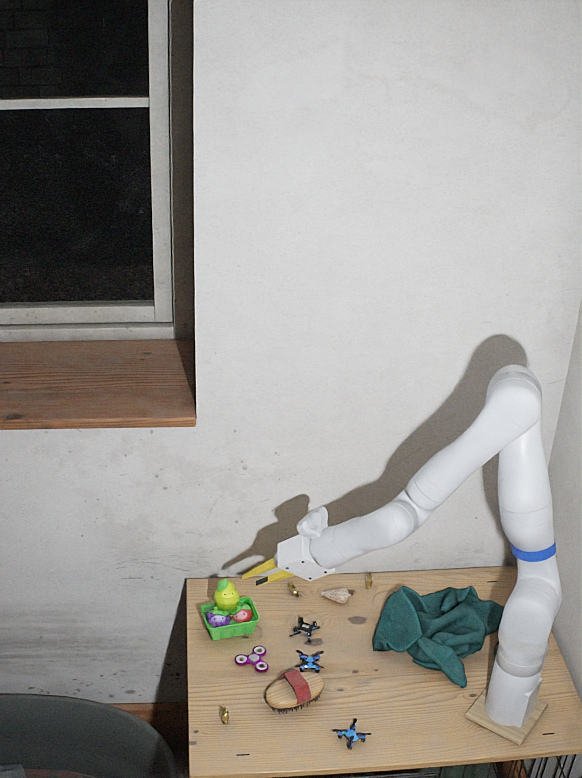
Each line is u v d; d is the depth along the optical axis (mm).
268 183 1791
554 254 1922
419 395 2062
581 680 1982
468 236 1885
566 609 2076
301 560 1810
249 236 1842
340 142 1764
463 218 1864
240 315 1925
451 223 1867
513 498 1643
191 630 2086
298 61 1679
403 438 2115
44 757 2436
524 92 1745
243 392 2016
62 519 2139
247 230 1835
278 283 1898
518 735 1848
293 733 1854
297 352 1980
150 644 2360
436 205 1845
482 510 2241
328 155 1774
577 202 1868
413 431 2108
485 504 2233
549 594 1733
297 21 1642
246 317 1929
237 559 2244
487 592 2226
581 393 1991
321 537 1801
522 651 1762
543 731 1871
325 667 2009
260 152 1759
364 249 1878
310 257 1876
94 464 2072
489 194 1843
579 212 1879
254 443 2083
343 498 2182
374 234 1864
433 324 1978
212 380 1995
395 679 1986
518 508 1642
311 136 1753
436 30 1672
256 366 1988
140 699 2460
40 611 2273
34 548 2174
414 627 2041
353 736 1827
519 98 1750
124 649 2361
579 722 1892
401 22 1659
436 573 2279
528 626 1726
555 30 1689
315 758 1803
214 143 1742
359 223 1850
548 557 1713
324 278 1902
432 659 1986
